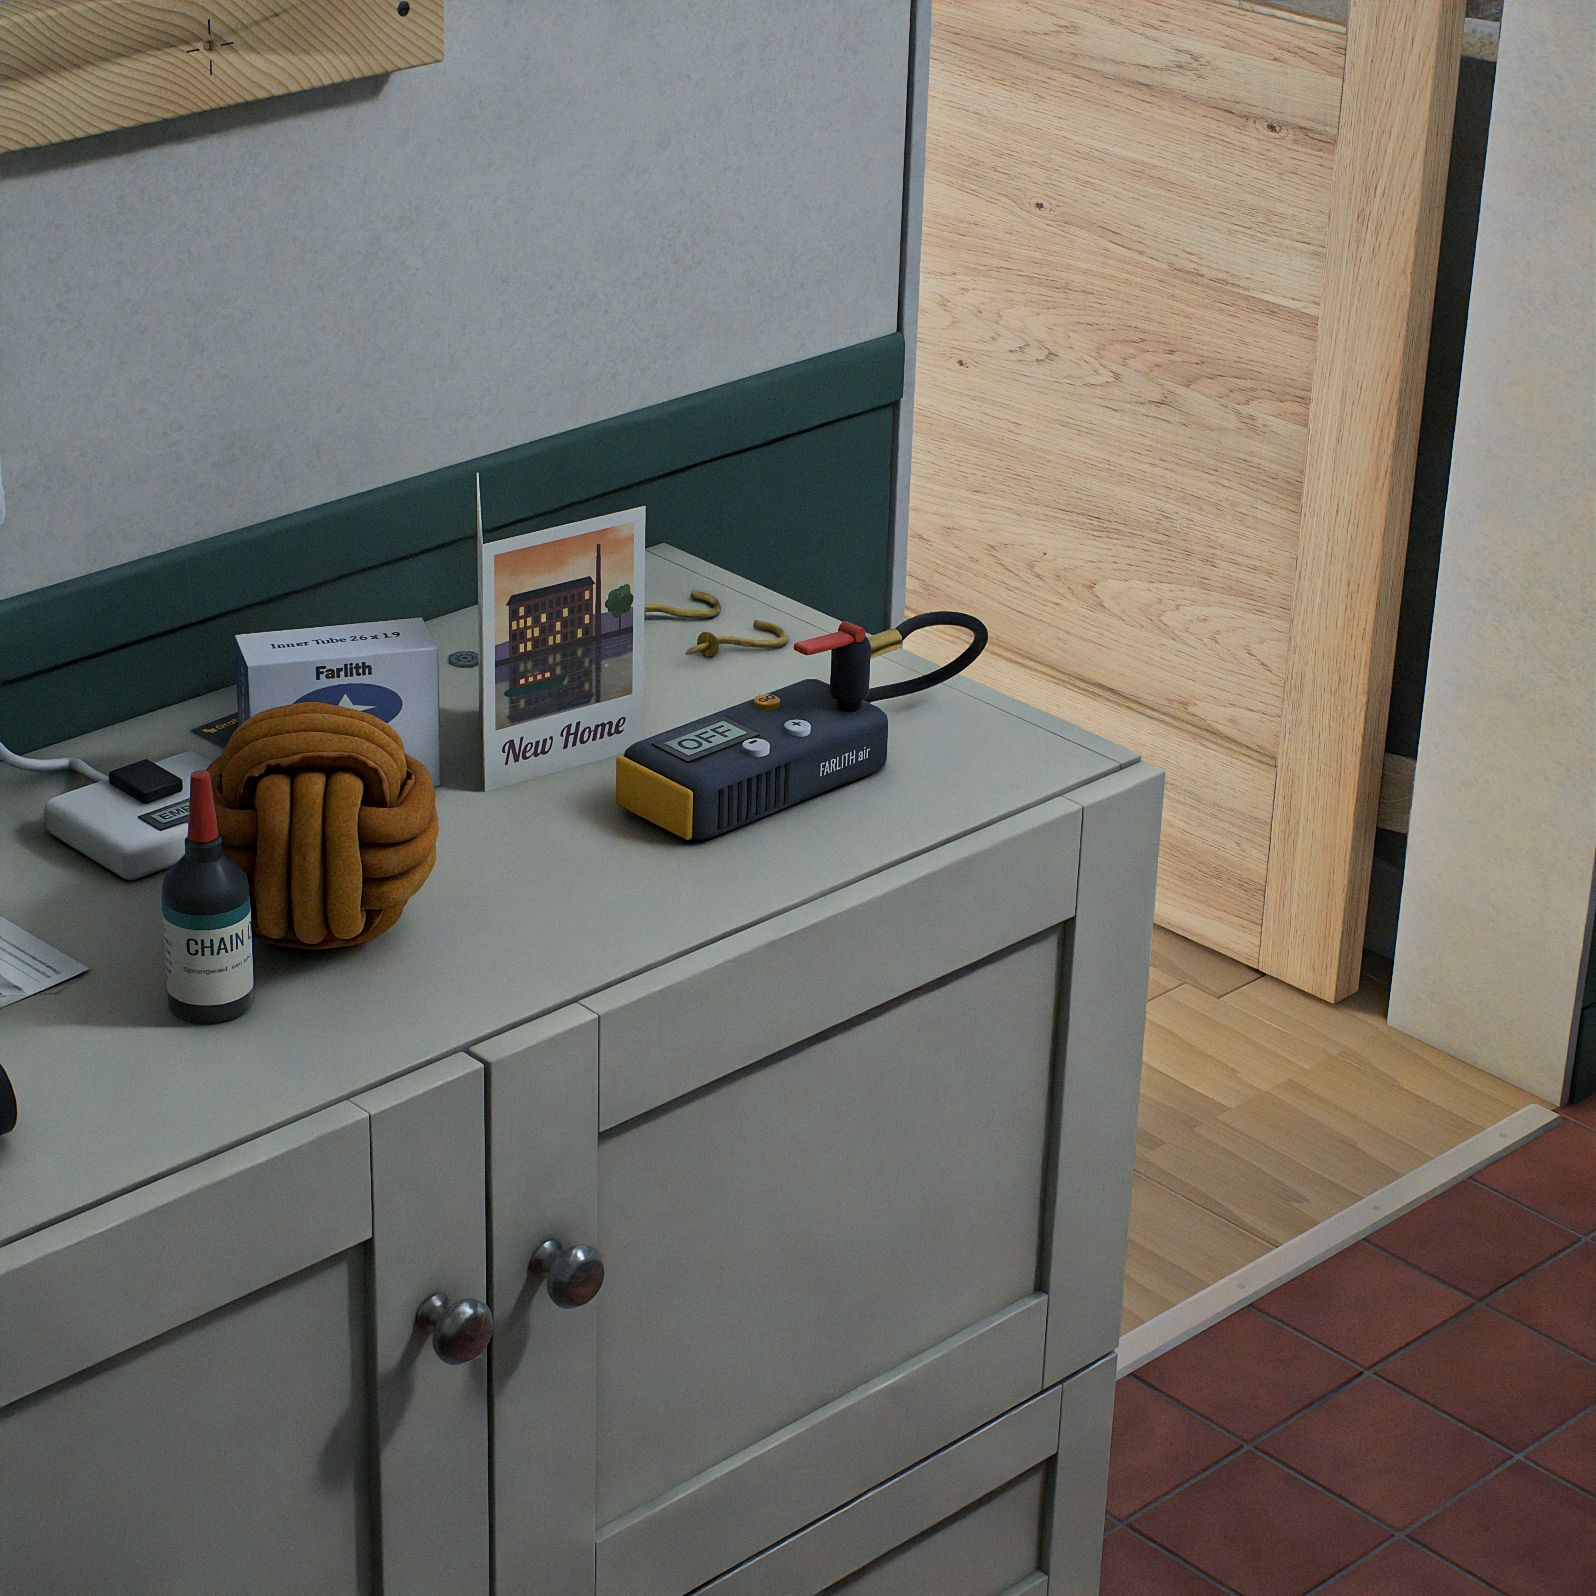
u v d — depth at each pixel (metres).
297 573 2.185
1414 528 3.581
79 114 1.935
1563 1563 2.893
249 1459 1.801
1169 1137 3.440
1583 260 3.206
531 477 2.290
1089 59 3.510
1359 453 3.425
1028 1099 2.154
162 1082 1.782
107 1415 1.725
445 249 2.188
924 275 3.766
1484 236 3.276
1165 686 3.703
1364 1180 3.382
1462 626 3.422
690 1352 2.014
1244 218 3.454
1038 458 3.731
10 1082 1.714
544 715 2.074
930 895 2.010
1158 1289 3.215
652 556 2.376
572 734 2.091
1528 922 3.467
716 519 2.428
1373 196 3.326
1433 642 3.453
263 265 2.098
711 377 2.380
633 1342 1.977
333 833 1.830
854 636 2.060
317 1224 1.767
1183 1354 3.130
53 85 1.918
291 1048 1.814
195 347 2.085
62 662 2.087
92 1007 1.844
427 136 2.149
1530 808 3.426
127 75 1.947
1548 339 3.258
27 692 2.086
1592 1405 3.085
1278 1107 3.493
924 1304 2.152
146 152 2.016
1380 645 3.492
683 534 2.411
